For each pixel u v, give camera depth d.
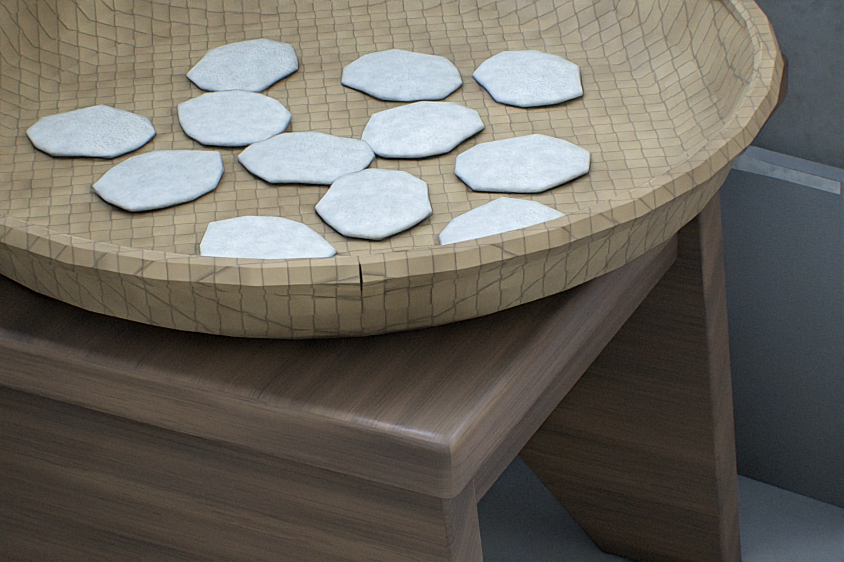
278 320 0.759
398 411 0.747
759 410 1.077
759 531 1.063
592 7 0.969
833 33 0.988
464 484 0.745
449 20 0.985
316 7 1.000
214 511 0.831
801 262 1.030
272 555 0.828
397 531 0.797
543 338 0.783
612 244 0.778
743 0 0.896
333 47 0.967
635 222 0.769
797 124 1.017
